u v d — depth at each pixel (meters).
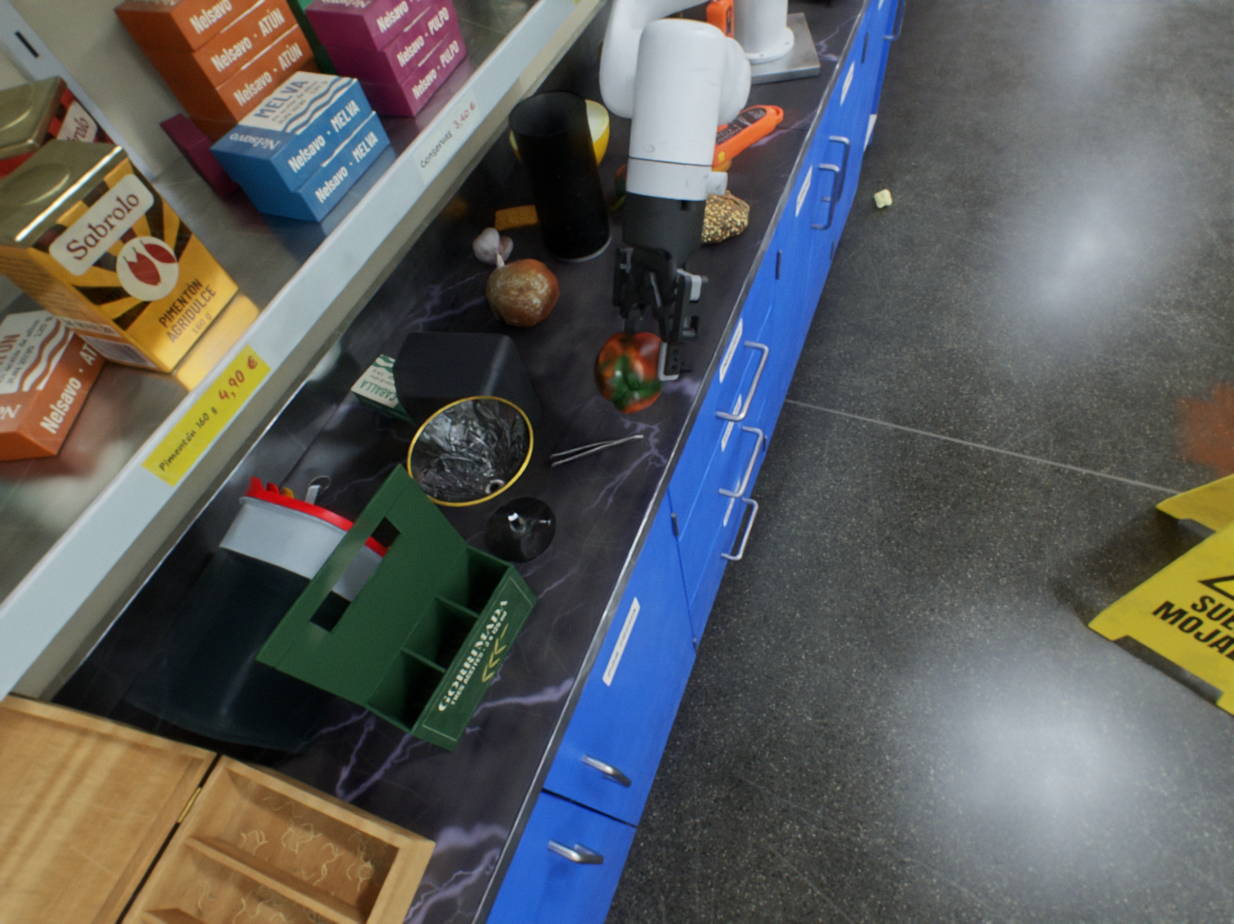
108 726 0.514
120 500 0.407
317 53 0.634
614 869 1.137
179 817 0.564
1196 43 2.510
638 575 0.766
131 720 0.674
